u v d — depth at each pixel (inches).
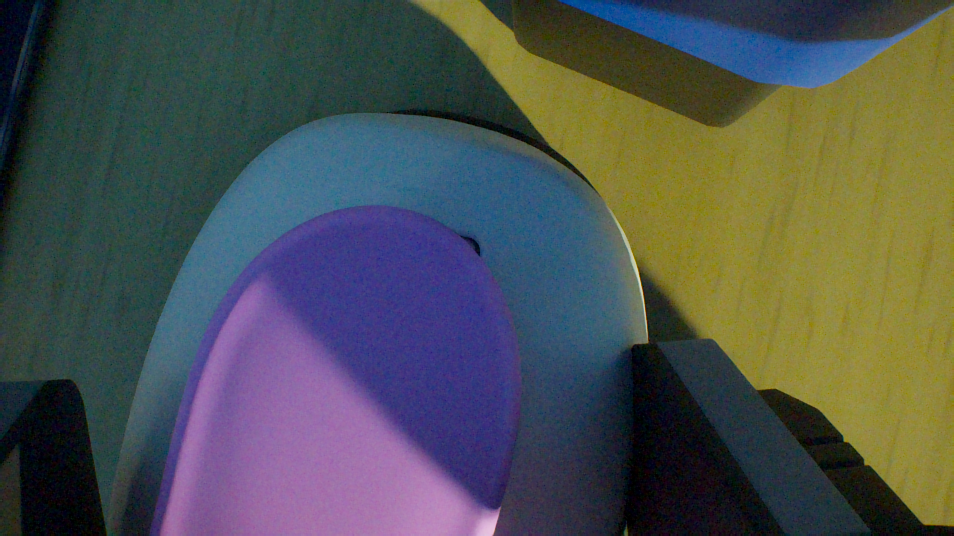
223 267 3.62
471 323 2.88
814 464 2.64
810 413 3.31
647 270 4.91
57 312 5.12
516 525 3.48
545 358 3.46
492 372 2.85
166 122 5.10
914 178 4.83
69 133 5.14
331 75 5.04
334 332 2.87
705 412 3.00
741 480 2.59
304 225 2.99
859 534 2.30
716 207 4.90
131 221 5.10
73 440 3.53
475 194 3.48
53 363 5.12
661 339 4.90
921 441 4.80
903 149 4.83
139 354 5.09
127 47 5.12
